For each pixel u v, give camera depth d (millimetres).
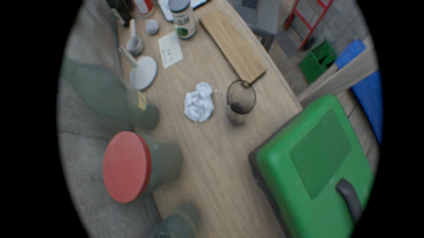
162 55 390
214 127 327
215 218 272
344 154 147
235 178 294
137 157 156
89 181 145
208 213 275
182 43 400
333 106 169
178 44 399
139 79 340
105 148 206
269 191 190
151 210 259
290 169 149
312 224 129
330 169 144
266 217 268
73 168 126
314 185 140
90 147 171
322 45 1244
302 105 382
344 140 153
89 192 137
